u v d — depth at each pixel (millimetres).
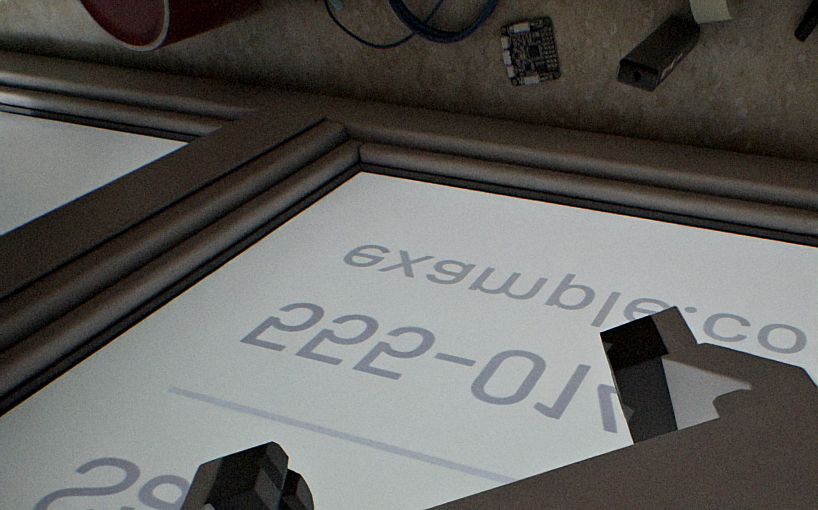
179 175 437
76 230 385
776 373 104
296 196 467
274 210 452
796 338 371
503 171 484
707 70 457
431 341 367
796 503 75
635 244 443
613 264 425
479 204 482
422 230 455
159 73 594
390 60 525
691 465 84
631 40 461
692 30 433
